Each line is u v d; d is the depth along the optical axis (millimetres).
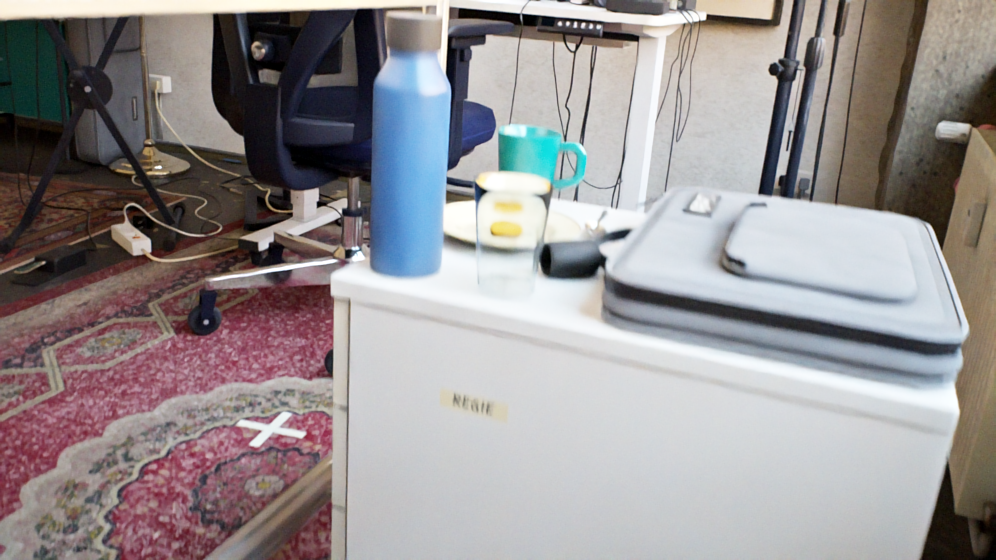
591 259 883
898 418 692
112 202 3175
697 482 775
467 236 956
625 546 821
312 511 1194
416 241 847
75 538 1399
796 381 714
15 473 1554
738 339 739
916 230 967
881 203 2734
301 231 2769
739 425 746
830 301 723
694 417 759
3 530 1405
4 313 2195
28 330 2112
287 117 1824
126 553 1373
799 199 3053
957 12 2349
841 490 728
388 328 853
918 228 978
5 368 1922
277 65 1885
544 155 1105
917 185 2504
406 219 837
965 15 2344
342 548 959
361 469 915
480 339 817
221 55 1974
